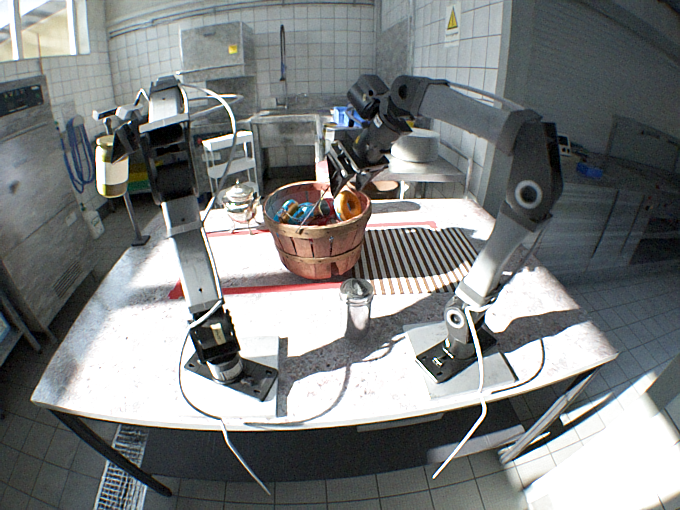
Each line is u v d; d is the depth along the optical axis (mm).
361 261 888
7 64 1234
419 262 884
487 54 1077
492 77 1083
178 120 419
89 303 706
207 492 911
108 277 812
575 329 634
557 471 722
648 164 2237
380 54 2796
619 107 1905
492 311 708
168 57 2822
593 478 565
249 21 2738
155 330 644
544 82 1826
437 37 1528
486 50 1077
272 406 493
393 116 480
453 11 1263
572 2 1423
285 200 882
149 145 411
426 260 892
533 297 746
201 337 461
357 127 607
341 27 2882
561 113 1966
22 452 804
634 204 1525
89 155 2543
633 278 2018
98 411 445
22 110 1045
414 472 1012
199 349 472
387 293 767
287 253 757
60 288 1497
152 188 427
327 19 2817
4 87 862
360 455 892
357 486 974
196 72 2393
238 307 724
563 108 1942
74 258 1658
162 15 2512
